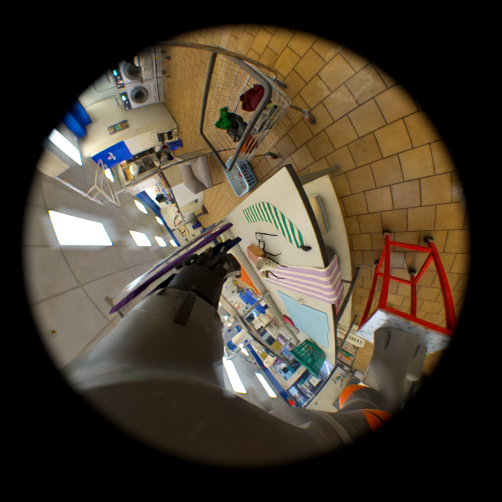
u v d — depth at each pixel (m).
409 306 0.495
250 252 0.731
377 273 0.639
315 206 0.739
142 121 1.488
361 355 1.435
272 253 0.624
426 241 0.286
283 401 2.229
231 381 1.794
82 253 0.754
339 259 0.897
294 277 0.574
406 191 0.328
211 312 0.090
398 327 0.204
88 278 0.727
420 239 0.340
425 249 0.265
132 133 1.436
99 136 0.989
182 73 0.659
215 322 0.086
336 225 0.764
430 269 0.298
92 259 0.904
